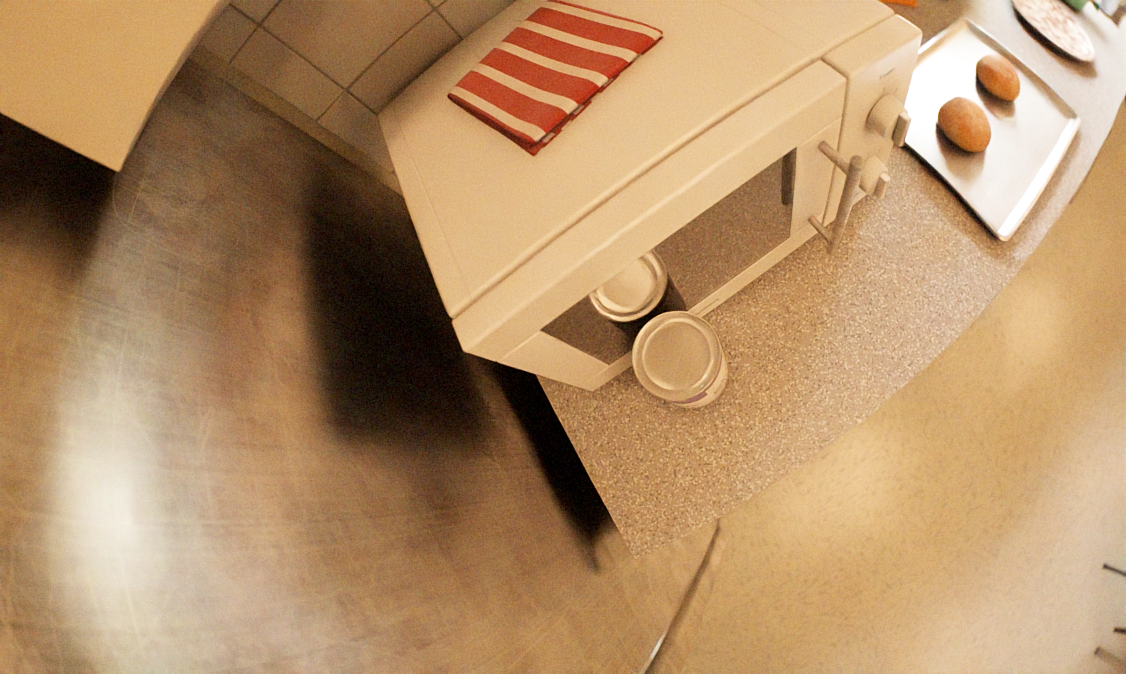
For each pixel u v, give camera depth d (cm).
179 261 20.1
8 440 5.4
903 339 39.1
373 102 47.4
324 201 41.3
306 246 34.4
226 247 24.9
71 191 12.1
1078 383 71.3
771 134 24.6
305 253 33.8
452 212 33.5
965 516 86.1
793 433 42.6
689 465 46.6
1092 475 59.4
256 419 20.7
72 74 6.8
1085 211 74.4
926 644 78.1
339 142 50.1
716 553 92.2
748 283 46.9
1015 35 32.7
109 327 13.4
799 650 98.2
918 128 41.5
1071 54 23.7
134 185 17.7
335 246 38.9
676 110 27.1
